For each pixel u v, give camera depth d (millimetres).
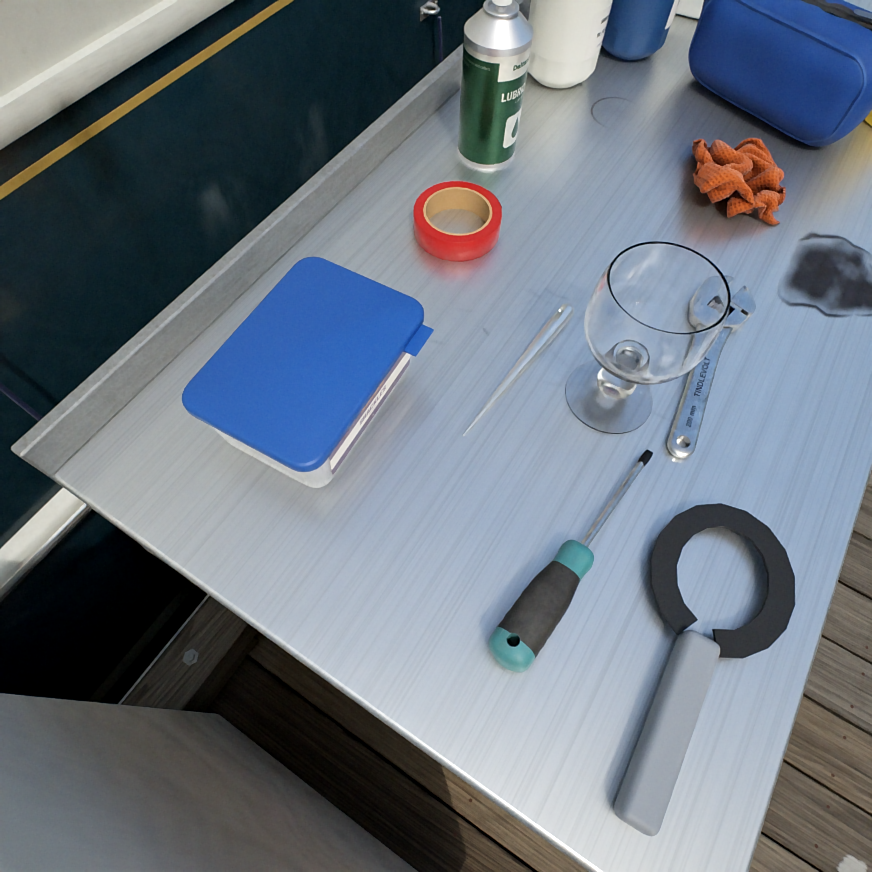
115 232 861
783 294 562
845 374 519
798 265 580
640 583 427
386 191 618
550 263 574
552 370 514
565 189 626
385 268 566
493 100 569
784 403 503
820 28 583
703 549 440
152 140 838
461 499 455
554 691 391
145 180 861
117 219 853
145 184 864
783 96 633
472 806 1103
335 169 575
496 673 396
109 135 779
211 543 434
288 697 1184
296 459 390
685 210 615
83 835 387
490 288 557
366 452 472
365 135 599
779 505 458
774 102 644
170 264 983
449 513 449
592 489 461
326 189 577
